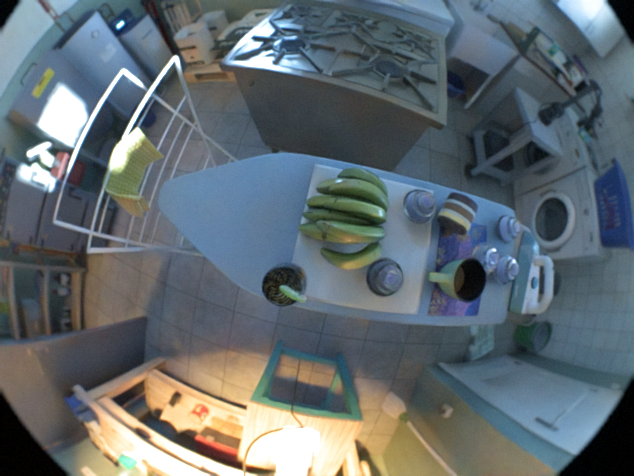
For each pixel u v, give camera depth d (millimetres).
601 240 451
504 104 1011
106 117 1102
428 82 636
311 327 1227
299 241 479
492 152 1241
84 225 1017
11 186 333
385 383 1113
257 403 540
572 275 842
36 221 560
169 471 261
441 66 661
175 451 393
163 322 1215
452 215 408
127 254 1331
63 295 1080
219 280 1297
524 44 689
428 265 463
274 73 654
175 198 509
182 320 1225
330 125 912
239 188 512
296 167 522
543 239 959
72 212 889
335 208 406
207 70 1570
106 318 1188
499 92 1199
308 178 515
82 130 856
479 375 855
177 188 516
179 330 1206
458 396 670
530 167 1046
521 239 478
